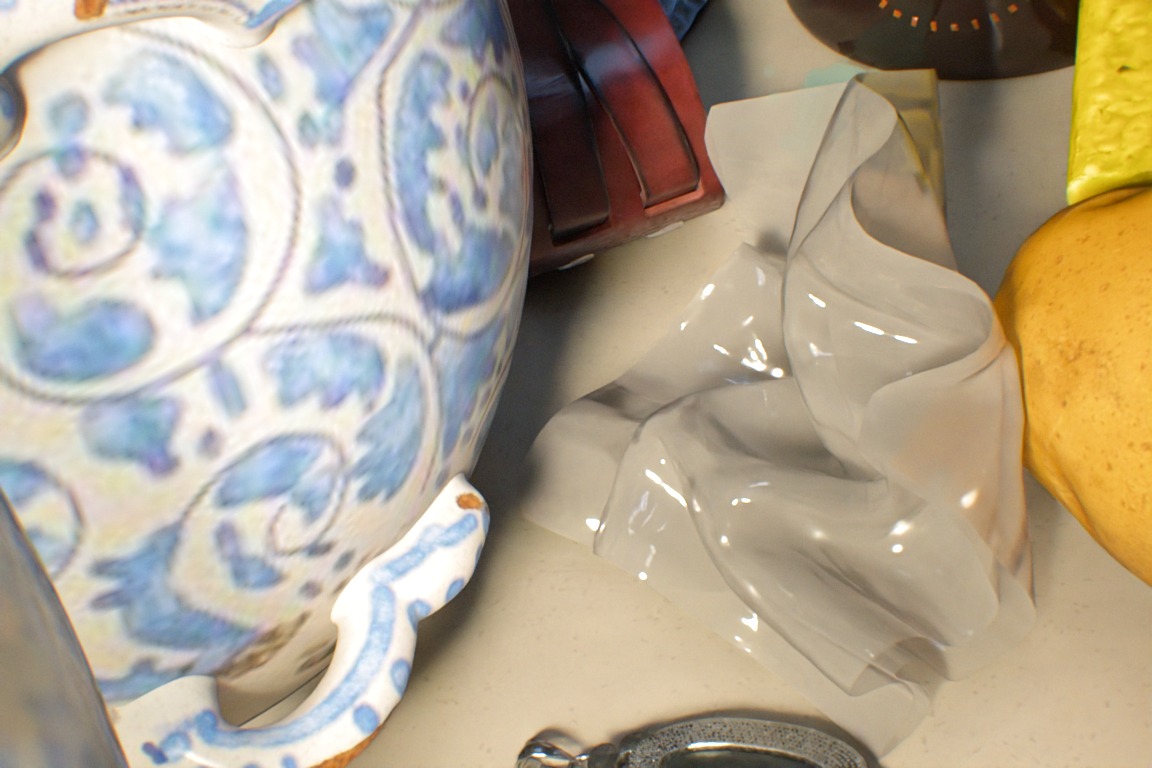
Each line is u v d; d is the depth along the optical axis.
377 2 0.483
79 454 0.458
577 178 0.626
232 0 0.449
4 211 0.444
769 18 0.721
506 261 0.520
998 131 0.672
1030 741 0.534
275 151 0.464
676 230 0.664
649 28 0.635
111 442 0.459
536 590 0.584
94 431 0.457
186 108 0.455
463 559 0.523
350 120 0.474
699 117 0.633
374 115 0.478
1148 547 0.522
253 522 0.482
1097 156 0.584
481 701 0.564
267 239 0.464
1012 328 0.541
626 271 0.656
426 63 0.490
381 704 0.508
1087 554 0.567
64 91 0.448
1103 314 0.520
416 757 0.556
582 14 0.635
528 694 0.563
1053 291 0.532
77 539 0.466
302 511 0.489
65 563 0.468
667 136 0.630
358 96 0.476
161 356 0.457
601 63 0.629
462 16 0.504
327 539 0.499
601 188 0.628
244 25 0.457
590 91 0.630
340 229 0.473
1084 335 0.522
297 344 0.471
